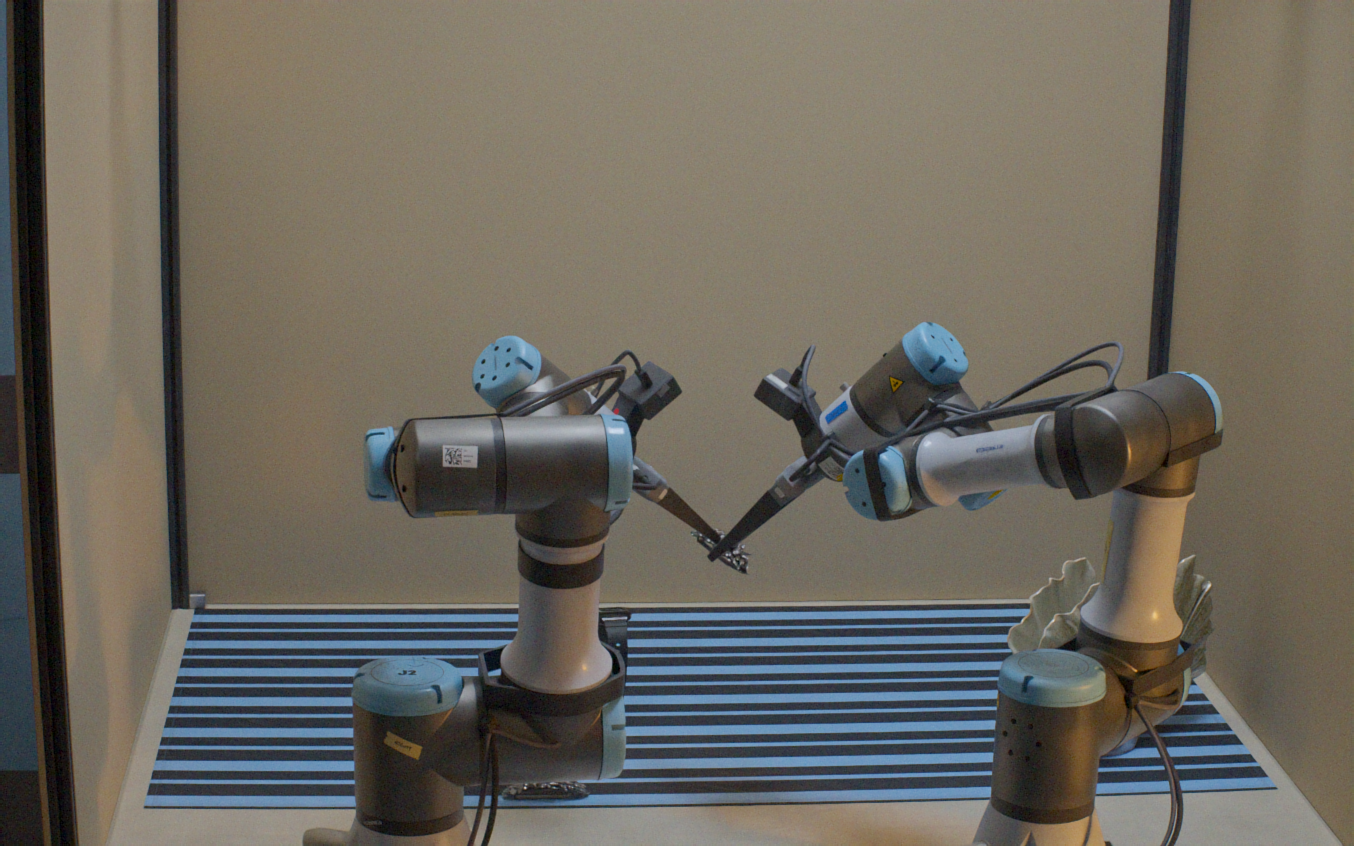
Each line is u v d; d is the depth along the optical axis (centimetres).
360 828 203.5
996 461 208.0
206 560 290.4
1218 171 272.9
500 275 284.7
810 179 285.2
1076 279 291.4
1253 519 261.7
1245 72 262.6
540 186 282.4
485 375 219.3
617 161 282.5
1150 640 212.1
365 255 282.6
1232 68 267.1
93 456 223.2
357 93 277.5
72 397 210.0
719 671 275.4
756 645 283.7
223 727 255.2
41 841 380.7
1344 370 234.0
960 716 264.0
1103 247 290.7
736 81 281.3
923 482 212.4
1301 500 246.5
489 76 278.5
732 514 295.1
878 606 297.5
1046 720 204.5
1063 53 284.0
